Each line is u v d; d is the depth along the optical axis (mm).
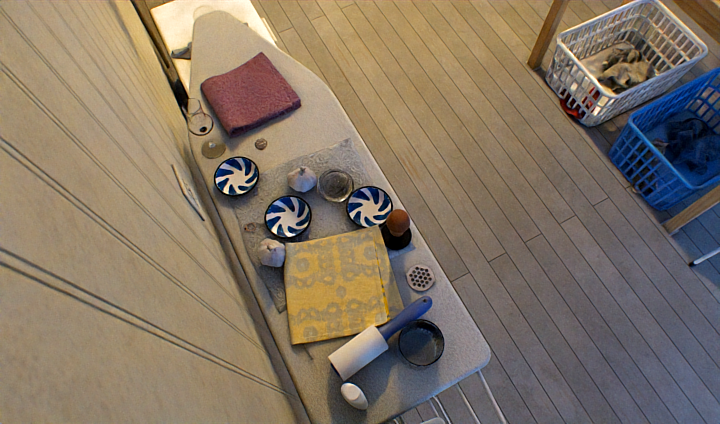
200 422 364
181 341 416
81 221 320
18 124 293
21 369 187
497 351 1766
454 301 970
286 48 2338
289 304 957
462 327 949
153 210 552
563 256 1914
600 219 1978
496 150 2109
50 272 246
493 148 2113
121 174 484
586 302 1840
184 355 406
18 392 179
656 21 2415
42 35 437
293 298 964
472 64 2300
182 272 549
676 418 1675
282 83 1174
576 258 1910
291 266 981
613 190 2032
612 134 2144
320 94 1174
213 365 486
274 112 1135
